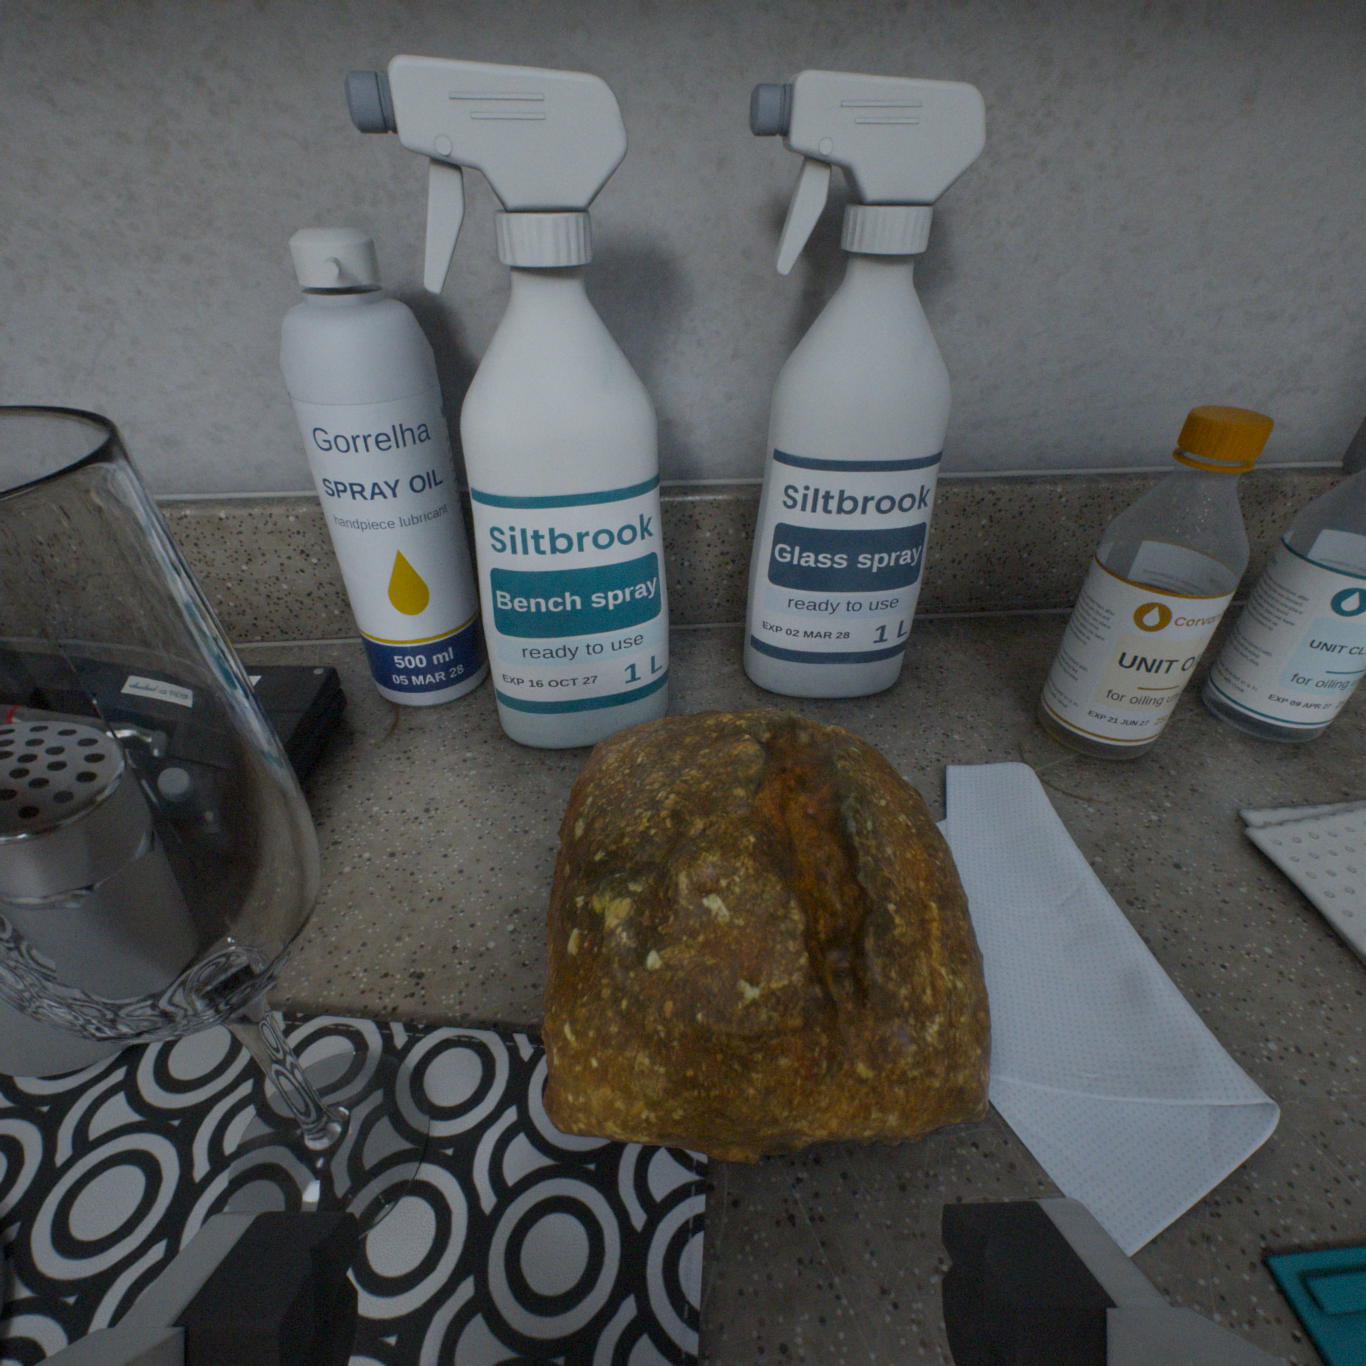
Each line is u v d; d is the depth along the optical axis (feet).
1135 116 1.158
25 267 1.151
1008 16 1.073
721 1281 0.670
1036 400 1.414
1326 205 1.257
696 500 1.406
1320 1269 0.671
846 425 1.073
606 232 1.189
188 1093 0.785
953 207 1.210
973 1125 0.778
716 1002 0.644
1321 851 1.048
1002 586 1.582
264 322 1.223
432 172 0.817
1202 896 1.016
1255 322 1.362
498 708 1.255
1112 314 1.332
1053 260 1.271
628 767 0.858
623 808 0.791
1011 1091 0.804
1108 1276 0.230
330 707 1.268
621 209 1.172
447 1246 0.678
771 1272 0.675
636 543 1.068
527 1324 0.633
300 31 1.018
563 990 0.711
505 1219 0.695
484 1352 0.618
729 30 1.056
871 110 0.896
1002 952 0.941
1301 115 1.177
